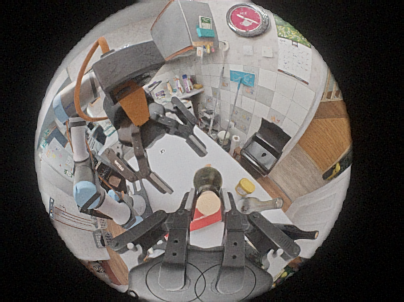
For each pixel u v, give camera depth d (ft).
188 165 1.867
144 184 1.796
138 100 0.246
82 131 0.422
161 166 1.990
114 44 1.095
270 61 0.965
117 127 0.318
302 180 2.592
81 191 0.277
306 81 0.514
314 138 2.227
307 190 2.141
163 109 0.404
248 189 0.942
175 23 0.824
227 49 1.513
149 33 1.567
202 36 1.171
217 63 2.220
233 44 1.273
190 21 0.733
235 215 0.192
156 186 0.350
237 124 3.494
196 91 3.613
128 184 1.868
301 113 1.065
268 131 2.211
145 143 0.352
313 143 2.384
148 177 0.345
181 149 2.156
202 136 2.261
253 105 2.310
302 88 0.713
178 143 2.292
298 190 2.453
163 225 0.202
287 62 0.623
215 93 3.407
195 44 1.336
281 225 0.590
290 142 1.746
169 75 3.788
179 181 1.700
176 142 2.329
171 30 1.123
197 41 1.306
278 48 0.524
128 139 0.327
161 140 2.510
